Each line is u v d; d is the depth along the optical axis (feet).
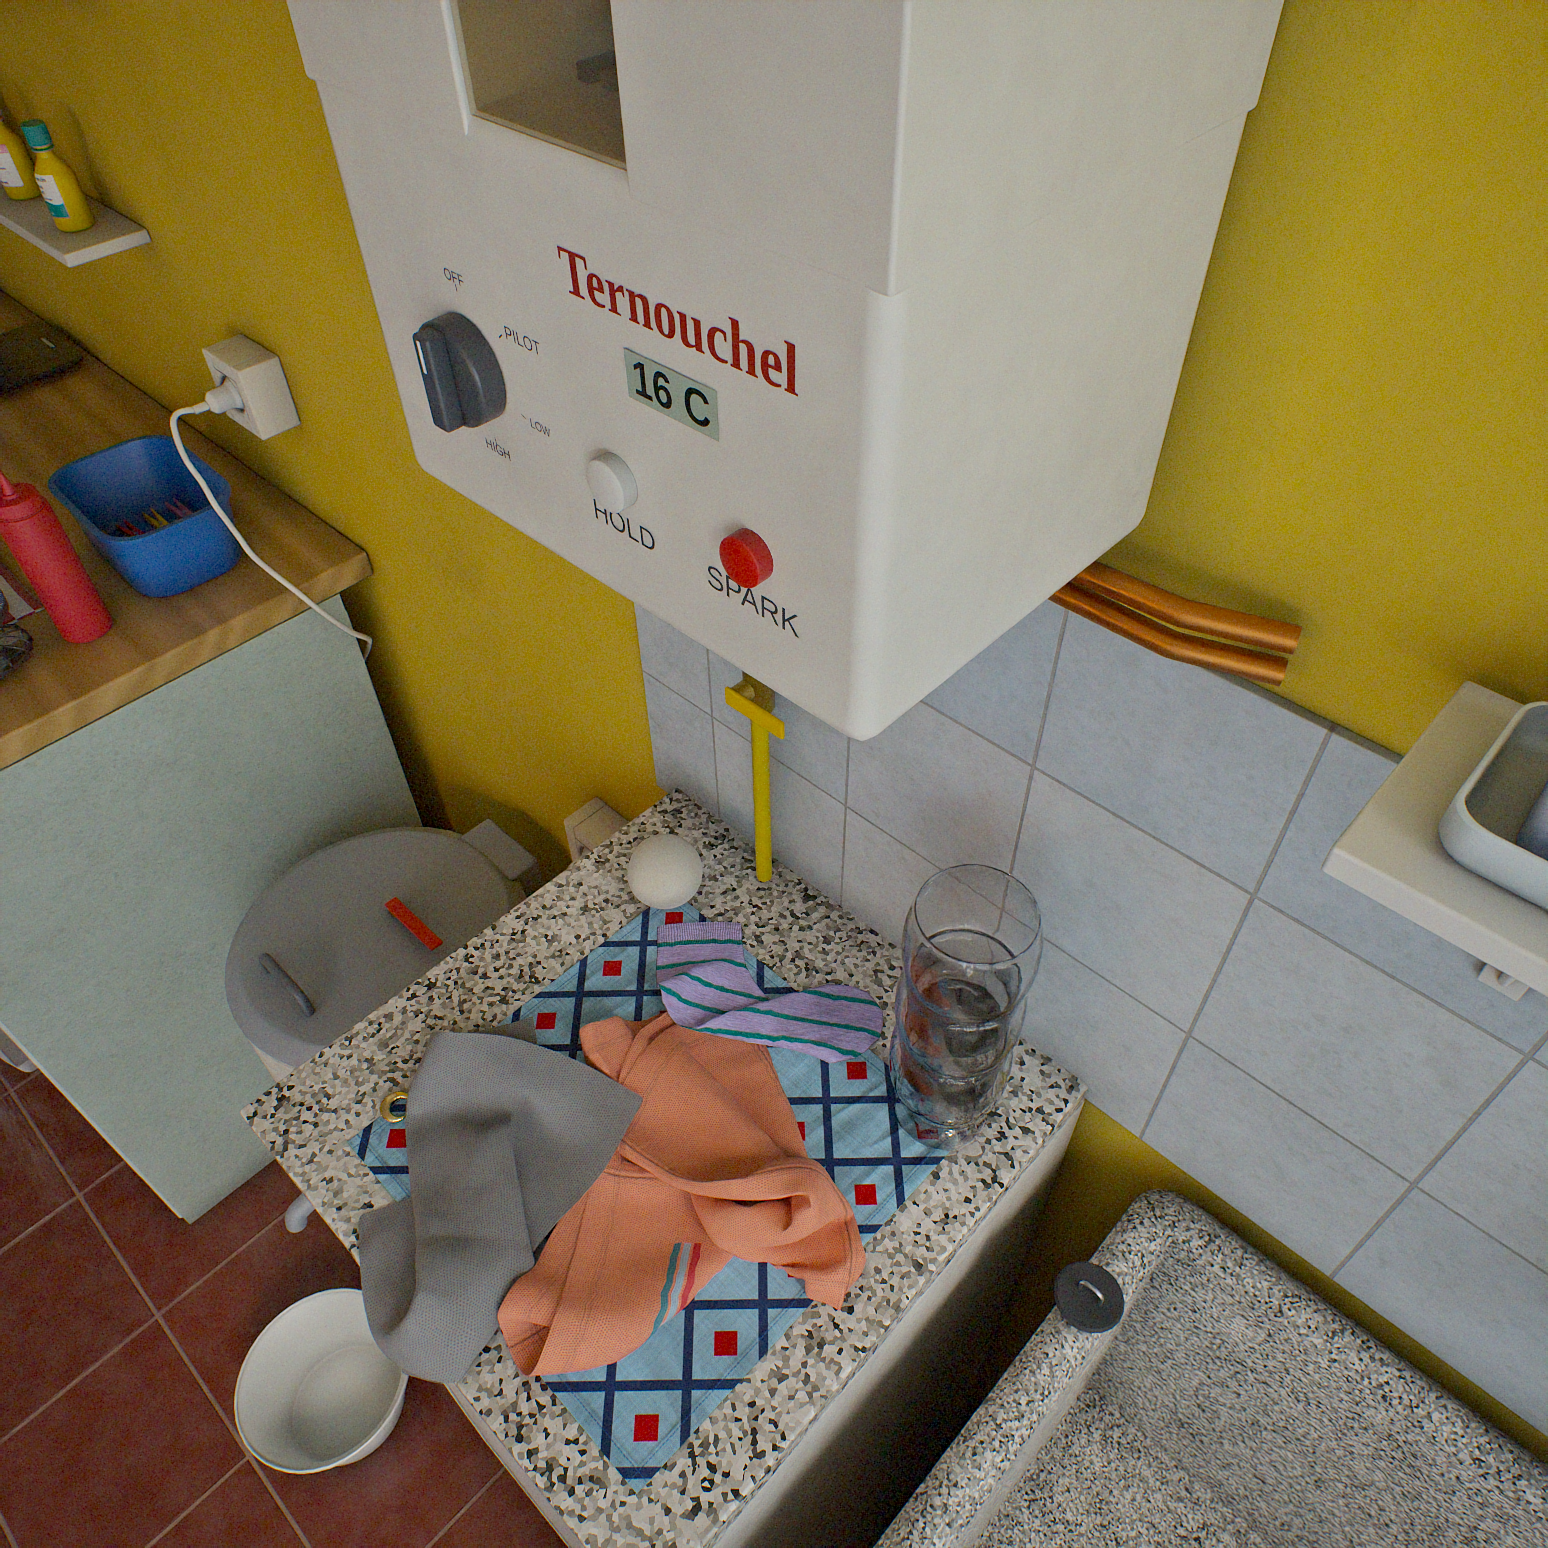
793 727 2.972
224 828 4.640
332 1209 2.728
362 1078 2.962
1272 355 1.621
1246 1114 2.532
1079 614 1.963
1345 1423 2.686
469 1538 4.761
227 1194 5.775
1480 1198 2.178
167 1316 5.387
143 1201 5.769
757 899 3.331
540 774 4.485
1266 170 1.497
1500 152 1.315
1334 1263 2.600
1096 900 2.495
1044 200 1.213
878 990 3.114
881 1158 2.786
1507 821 1.450
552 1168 2.754
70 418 5.222
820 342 1.201
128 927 4.539
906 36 0.951
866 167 1.044
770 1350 2.497
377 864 4.549
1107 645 2.084
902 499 1.303
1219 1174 2.724
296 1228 4.846
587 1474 2.342
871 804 2.911
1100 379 1.515
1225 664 1.842
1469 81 1.299
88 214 4.261
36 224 4.320
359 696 4.808
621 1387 2.449
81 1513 4.849
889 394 1.193
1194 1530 3.343
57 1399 5.152
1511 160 1.311
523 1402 2.435
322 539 4.540
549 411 1.640
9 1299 5.454
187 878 4.629
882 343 1.153
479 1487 4.887
